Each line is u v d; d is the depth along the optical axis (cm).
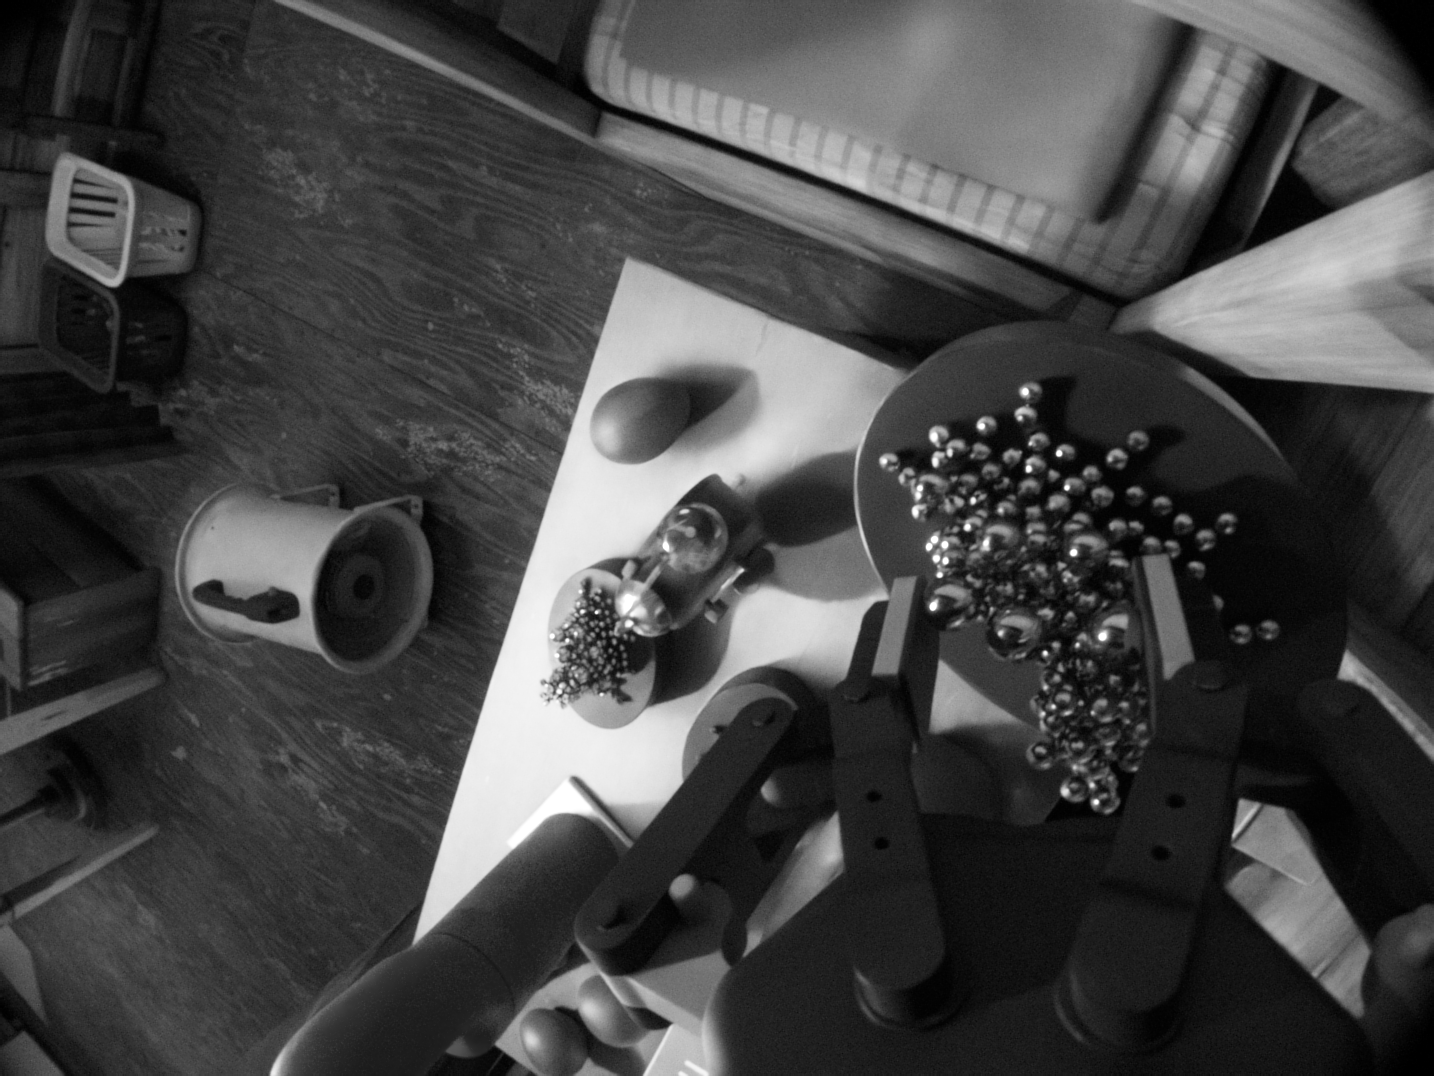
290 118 166.6
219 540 154.1
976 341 18.4
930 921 9.3
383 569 162.8
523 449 163.3
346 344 174.9
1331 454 68.1
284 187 171.6
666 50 84.2
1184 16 12.1
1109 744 14.8
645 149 94.5
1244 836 31.4
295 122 166.3
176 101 179.1
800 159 84.5
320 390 181.1
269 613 140.4
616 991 12.1
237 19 166.2
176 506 212.7
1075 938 8.4
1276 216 87.3
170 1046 312.1
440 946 51.7
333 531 144.2
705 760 14.3
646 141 94.2
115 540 229.3
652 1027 12.4
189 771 242.8
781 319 52.2
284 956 248.5
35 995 381.0
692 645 60.6
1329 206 75.0
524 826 70.8
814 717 15.1
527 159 147.4
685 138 92.5
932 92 75.4
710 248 138.3
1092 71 69.4
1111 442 17.3
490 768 71.9
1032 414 17.5
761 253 135.1
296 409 185.5
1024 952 9.3
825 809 59.6
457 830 75.7
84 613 203.0
